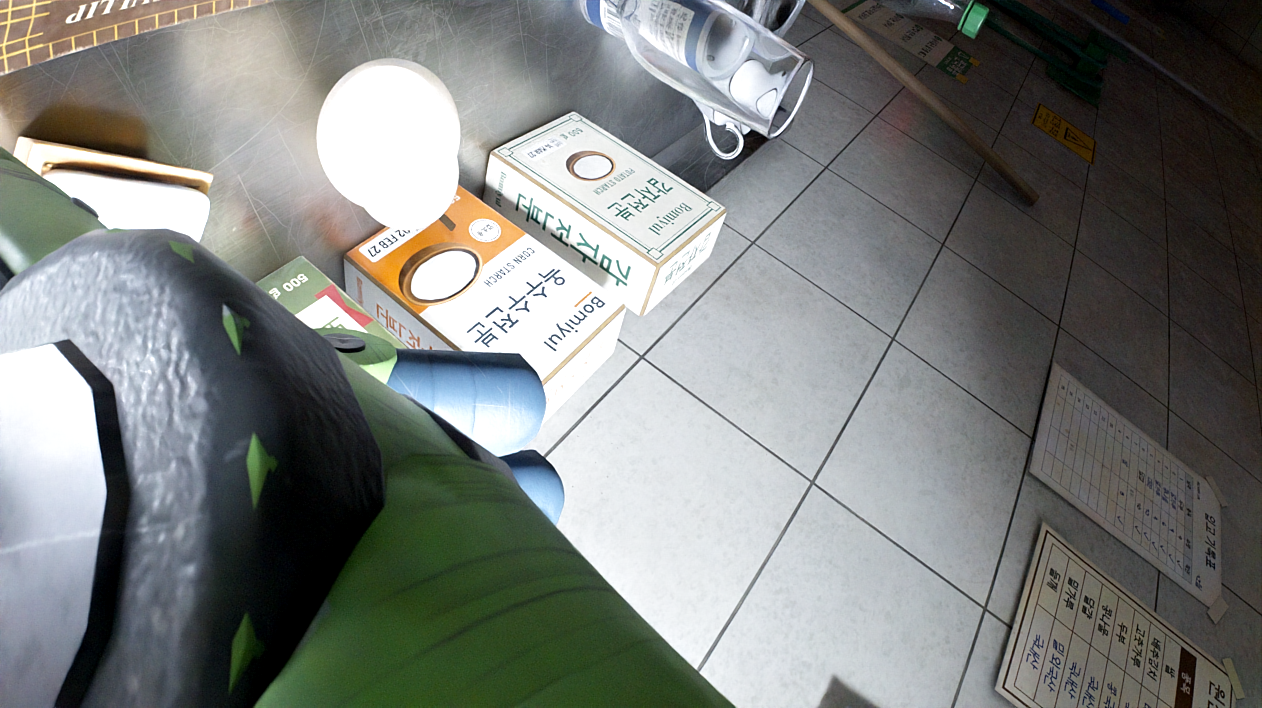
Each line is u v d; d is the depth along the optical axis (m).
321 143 0.352
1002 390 0.852
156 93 0.311
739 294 0.839
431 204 0.455
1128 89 1.919
